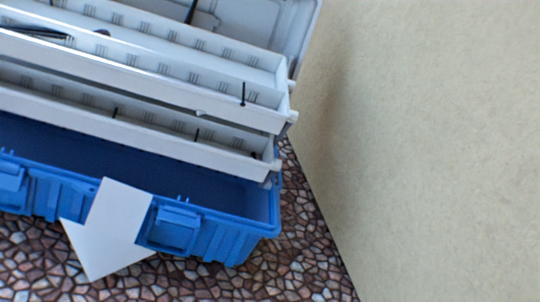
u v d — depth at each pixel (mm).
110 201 782
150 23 941
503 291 680
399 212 879
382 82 958
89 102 859
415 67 883
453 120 795
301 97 1215
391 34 949
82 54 771
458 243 759
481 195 732
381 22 979
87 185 784
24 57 773
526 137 677
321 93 1140
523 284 655
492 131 727
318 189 1108
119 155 1003
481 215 728
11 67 823
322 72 1146
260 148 912
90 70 787
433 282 793
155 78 793
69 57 774
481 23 764
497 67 730
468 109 770
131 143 824
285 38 1093
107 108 866
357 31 1045
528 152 671
